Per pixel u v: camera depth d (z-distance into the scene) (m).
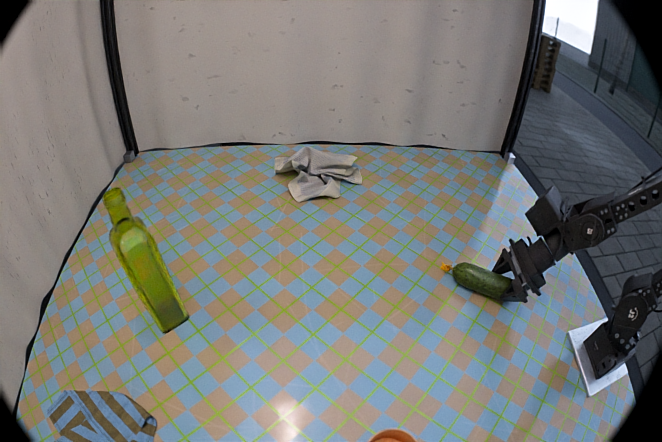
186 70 0.790
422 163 0.911
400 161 0.912
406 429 0.397
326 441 0.386
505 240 0.689
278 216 0.727
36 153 0.477
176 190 0.788
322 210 0.746
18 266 0.431
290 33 0.744
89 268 0.585
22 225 0.440
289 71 0.814
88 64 0.627
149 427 0.369
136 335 0.488
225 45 0.764
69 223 0.621
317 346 0.504
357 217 0.732
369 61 0.812
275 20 0.717
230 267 0.617
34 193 0.486
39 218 0.505
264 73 0.817
